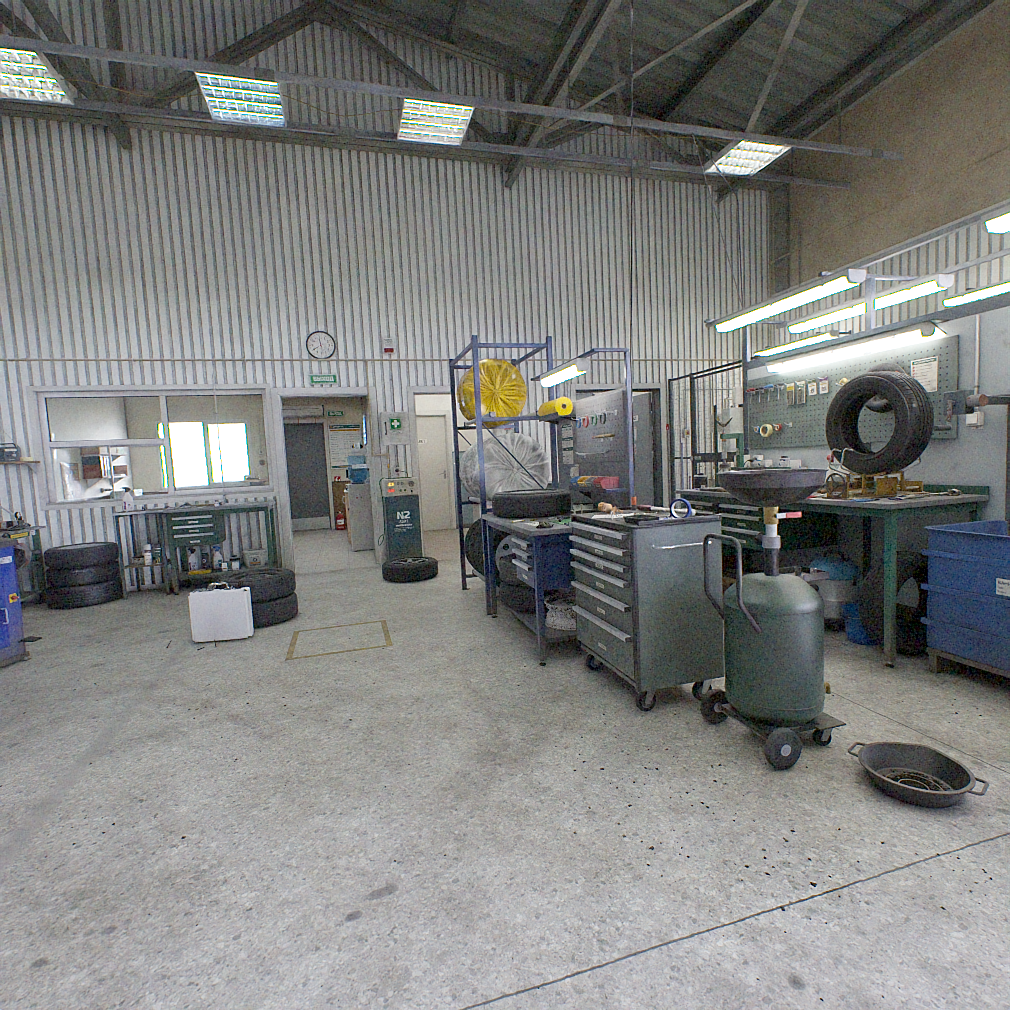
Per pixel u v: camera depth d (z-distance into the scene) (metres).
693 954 1.348
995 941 1.342
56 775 2.325
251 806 2.039
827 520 3.948
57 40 4.324
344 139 6.065
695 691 2.691
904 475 3.544
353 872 1.680
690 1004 1.227
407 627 4.191
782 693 2.138
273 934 1.469
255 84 4.414
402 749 2.393
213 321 6.124
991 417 3.047
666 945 1.377
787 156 7.610
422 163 6.623
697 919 1.448
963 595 2.715
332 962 1.377
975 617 2.675
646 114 7.322
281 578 4.483
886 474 3.243
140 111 4.642
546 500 3.814
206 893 1.626
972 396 2.739
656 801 1.947
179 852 1.809
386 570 5.849
